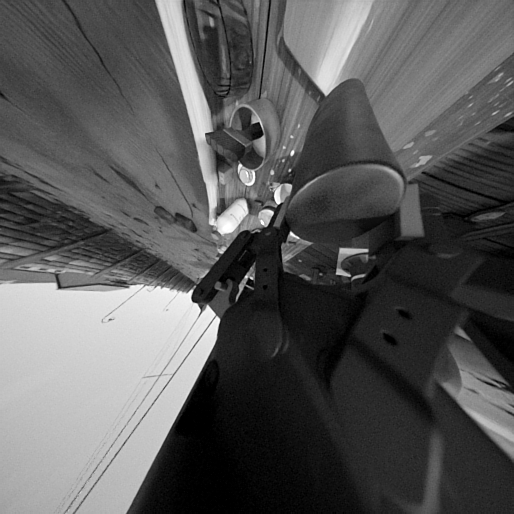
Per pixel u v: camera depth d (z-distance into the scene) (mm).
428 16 192
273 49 239
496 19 189
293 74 244
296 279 55
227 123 331
